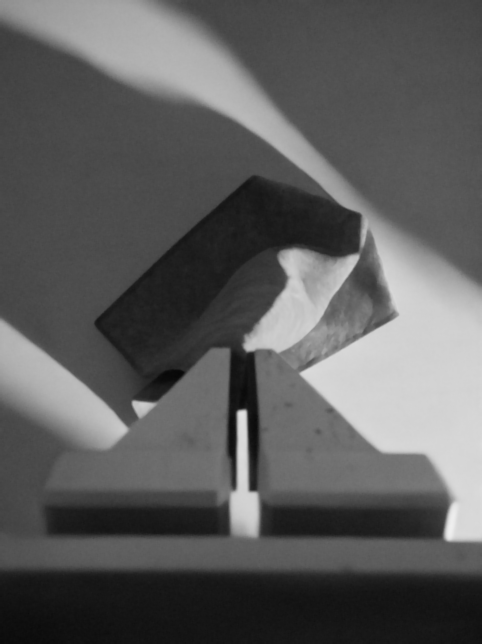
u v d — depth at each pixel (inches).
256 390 4.40
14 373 13.35
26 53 12.99
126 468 2.94
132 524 2.77
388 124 13.25
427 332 13.51
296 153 13.24
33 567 2.30
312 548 2.40
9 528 13.53
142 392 10.87
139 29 13.02
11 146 13.09
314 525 2.76
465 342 13.54
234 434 4.08
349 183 13.30
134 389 13.43
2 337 13.30
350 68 13.17
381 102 13.22
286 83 13.15
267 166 13.24
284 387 4.30
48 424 13.42
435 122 13.27
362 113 13.22
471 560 2.34
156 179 13.20
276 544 2.43
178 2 13.01
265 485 2.84
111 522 2.77
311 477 2.86
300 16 13.08
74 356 13.36
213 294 13.25
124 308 13.24
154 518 2.76
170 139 13.16
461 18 13.17
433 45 13.18
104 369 13.39
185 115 13.14
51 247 13.22
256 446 4.12
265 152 13.22
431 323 13.50
